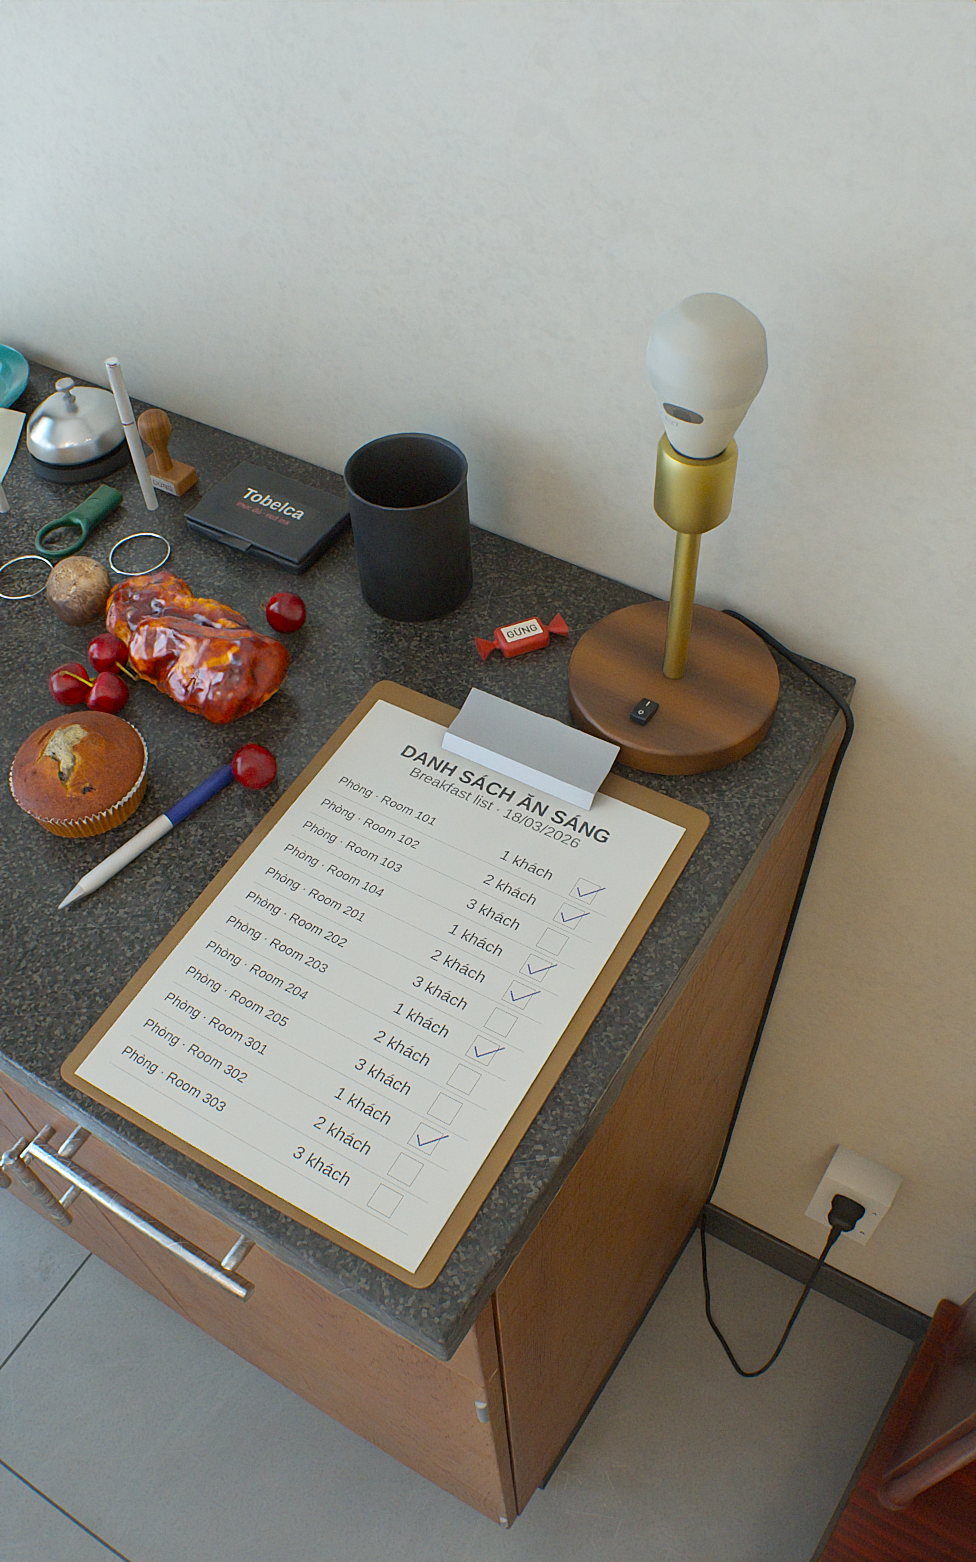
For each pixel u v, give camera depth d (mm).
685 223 669
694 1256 1641
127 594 863
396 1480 1481
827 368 687
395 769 793
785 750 800
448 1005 695
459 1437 981
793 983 1138
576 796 771
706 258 678
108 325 999
